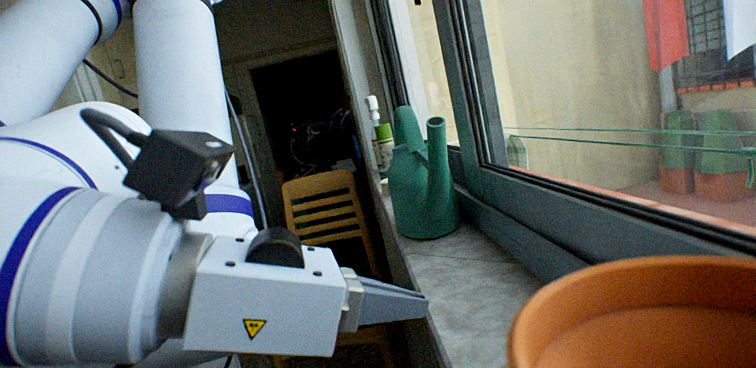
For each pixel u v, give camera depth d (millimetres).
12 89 400
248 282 210
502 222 435
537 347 134
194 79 576
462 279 405
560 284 148
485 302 350
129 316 188
